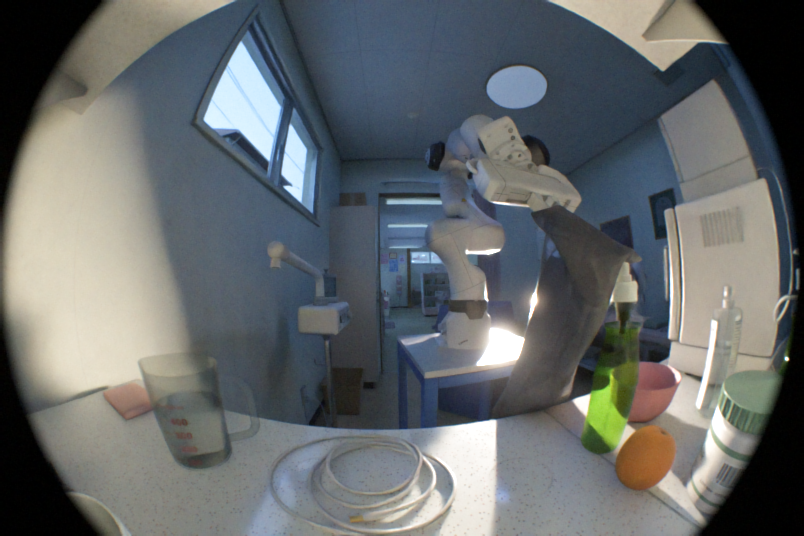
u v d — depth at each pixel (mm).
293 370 1279
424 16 875
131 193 304
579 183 2565
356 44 1089
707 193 192
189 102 418
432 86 1524
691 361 209
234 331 758
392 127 2106
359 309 2227
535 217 280
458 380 510
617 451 157
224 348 683
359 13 841
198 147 516
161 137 358
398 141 2368
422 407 506
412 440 282
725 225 140
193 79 395
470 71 1323
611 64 838
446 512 148
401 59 1247
